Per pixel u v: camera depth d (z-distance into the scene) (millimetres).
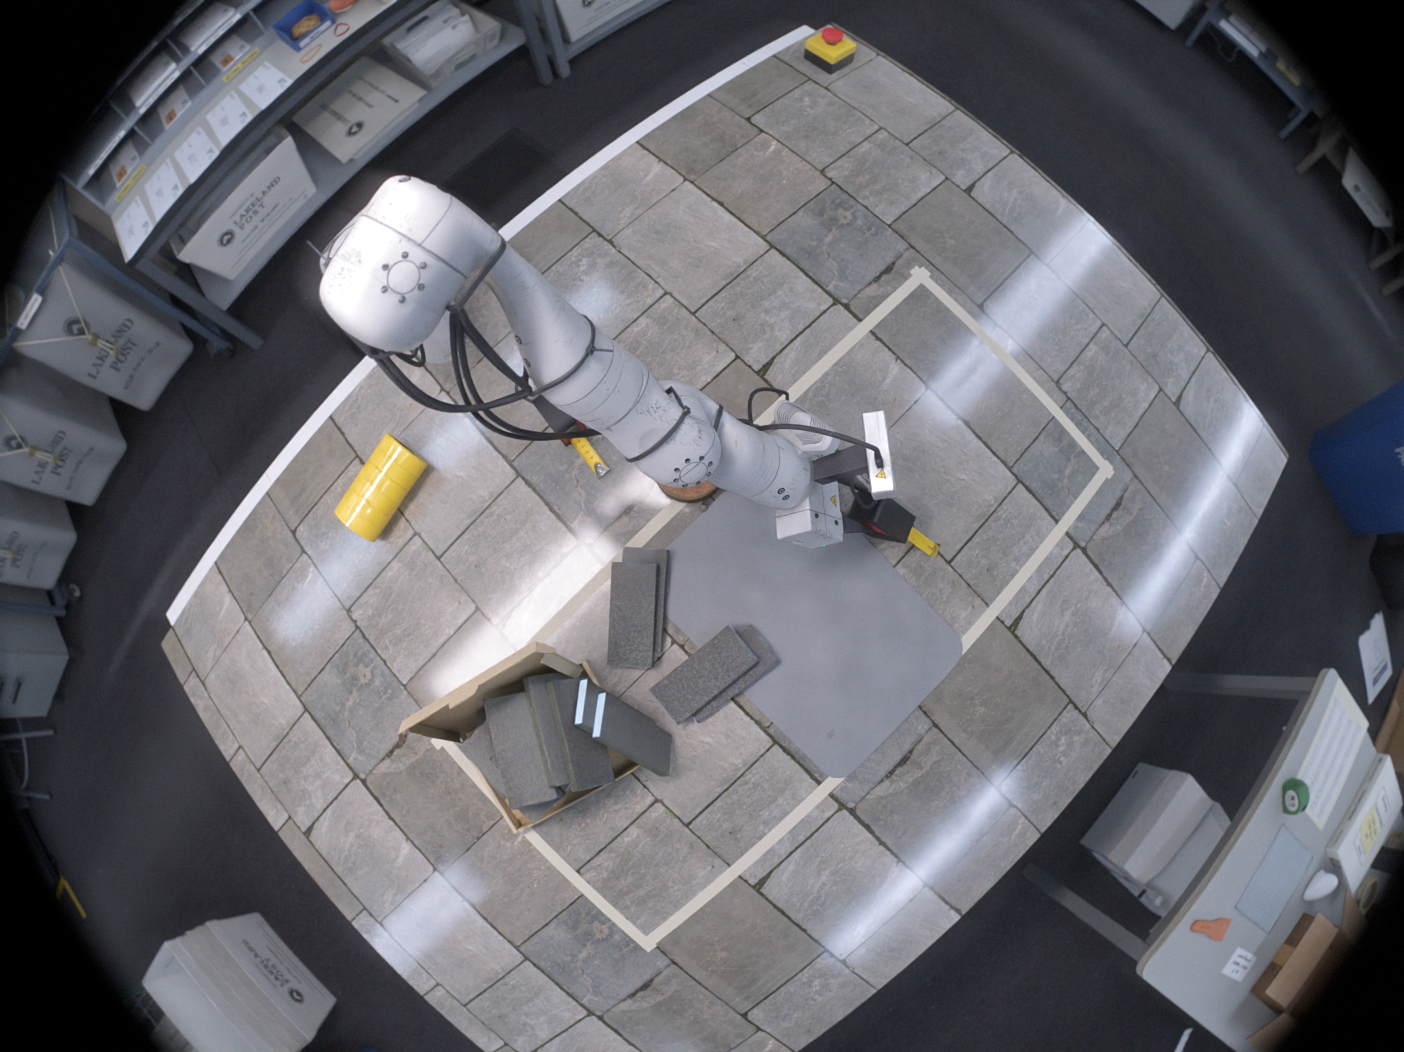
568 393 521
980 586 944
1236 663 1707
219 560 960
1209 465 965
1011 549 951
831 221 1019
